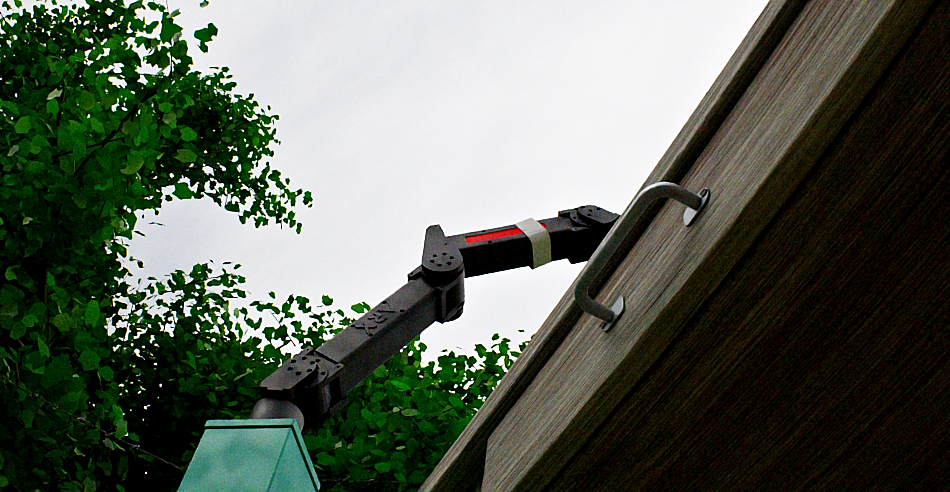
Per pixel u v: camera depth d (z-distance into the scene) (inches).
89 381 300.95
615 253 26.05
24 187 190.15
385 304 43.20
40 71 266.98
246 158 385.77
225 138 373.72
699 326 21.53
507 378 30.00
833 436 22.95
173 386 298.31
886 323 20.83
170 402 289.82
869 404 22.23
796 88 19.80
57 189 189.82
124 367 355.72
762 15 22.73
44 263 200.54
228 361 258.55
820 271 20.30
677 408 22.99
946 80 17.46
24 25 314.04
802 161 18.99
